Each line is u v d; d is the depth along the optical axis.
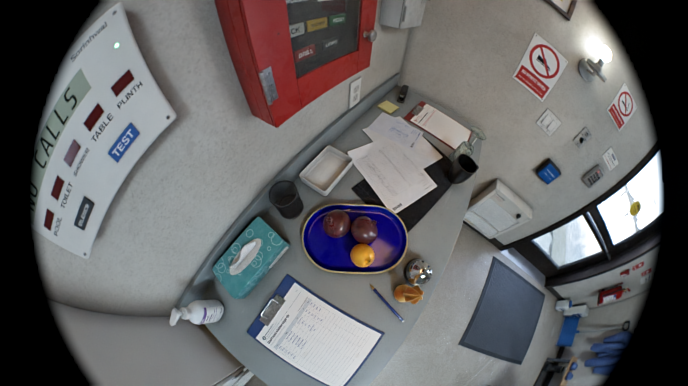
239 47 0.173
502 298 1.170
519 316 1.053
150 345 0.153
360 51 0.354
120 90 0.062
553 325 0.884
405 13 0.357
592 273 0.492
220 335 0.368
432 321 1.142
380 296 0.451
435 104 0.851
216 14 0.124
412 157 0.661
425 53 0.689
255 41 0.160
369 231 0.460
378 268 0.481
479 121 0.790
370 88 0.706
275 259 0.465
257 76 0.212
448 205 0.585
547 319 0.953
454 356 0.980
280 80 0.243
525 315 1.045
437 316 1.158
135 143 0.116
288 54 0.218
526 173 0.761
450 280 1.287
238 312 0.411
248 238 0.449
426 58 0.710
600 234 0.418
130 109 0.089
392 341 0.399
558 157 0.524
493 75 0.549
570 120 0.354
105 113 0.056
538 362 0.695
